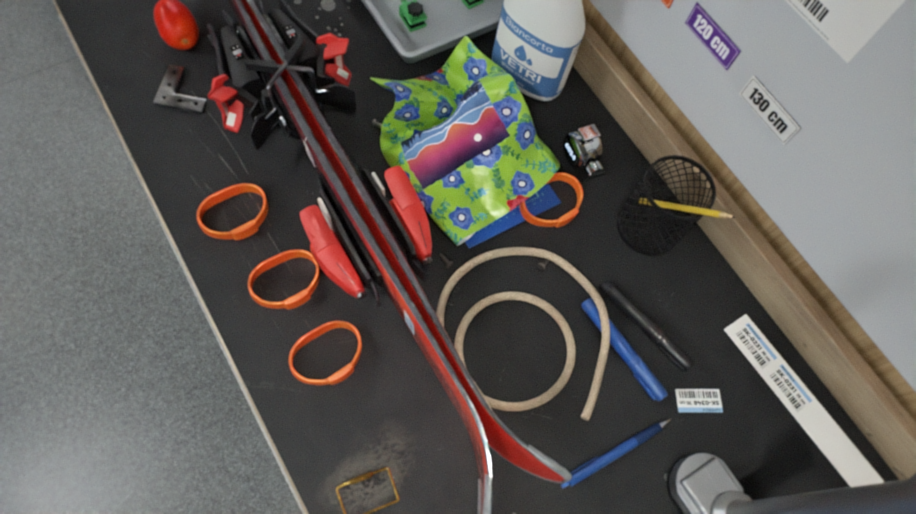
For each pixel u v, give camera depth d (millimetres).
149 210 1749
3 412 1523
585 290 790
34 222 1708
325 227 700
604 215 832
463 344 750
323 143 773
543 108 887
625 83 840
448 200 785
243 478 1515
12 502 1453
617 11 797
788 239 760
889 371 719
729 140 734
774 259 761
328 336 740
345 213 716
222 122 834
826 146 628
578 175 846
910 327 638
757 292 798
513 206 805
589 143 812
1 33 1922
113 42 866
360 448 696
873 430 734
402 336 747
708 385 758
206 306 740
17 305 1621
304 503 670
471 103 780
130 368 1587
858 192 620
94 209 1736
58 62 1901
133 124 821
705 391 754
